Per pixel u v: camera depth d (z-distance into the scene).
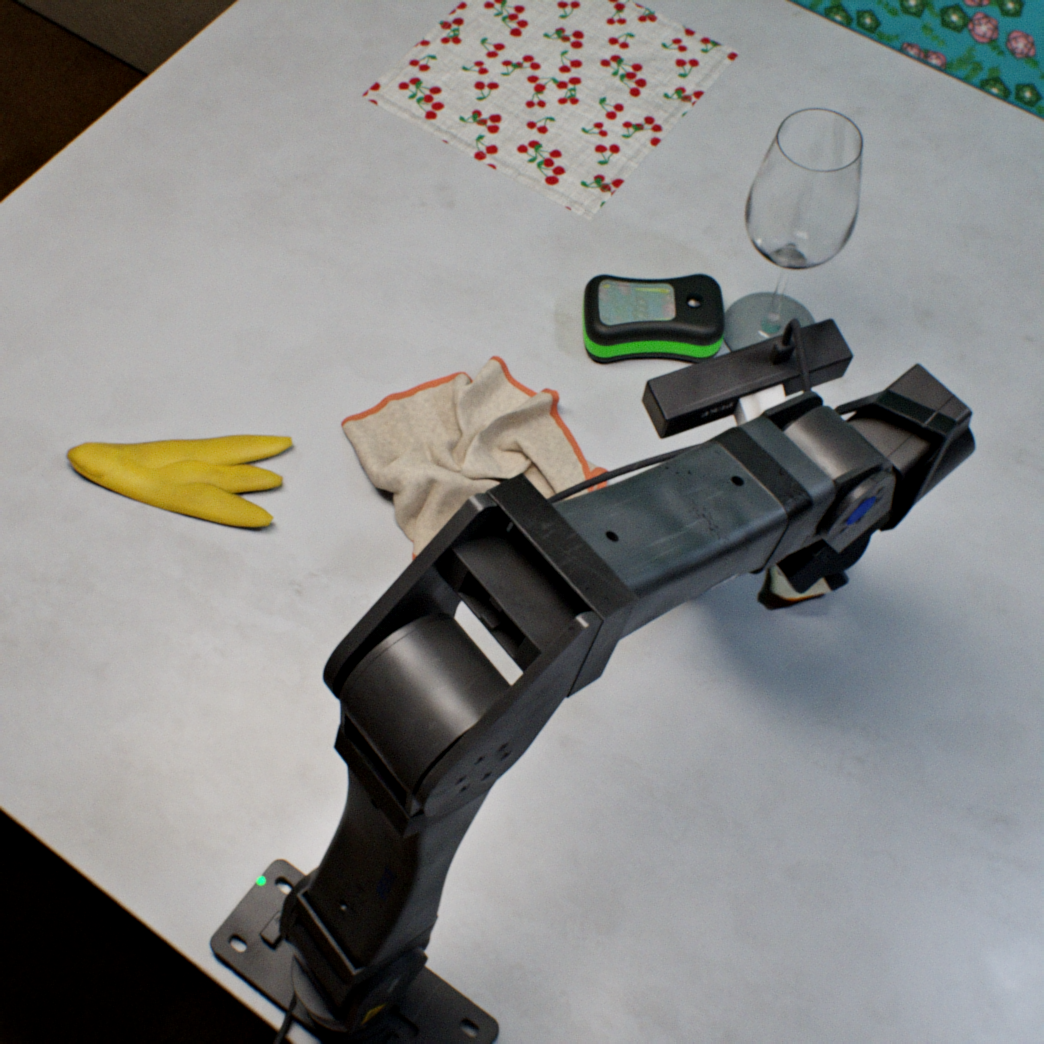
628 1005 0.919
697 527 0.648
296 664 1.037
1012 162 1.274
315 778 0.994
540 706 0.602
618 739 1.008
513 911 0.949
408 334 1.182
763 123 1.298
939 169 1.270
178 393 1.154
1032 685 1.027
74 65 2.526
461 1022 0.911
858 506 0.720
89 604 1.061
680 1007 0.918
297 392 1.154
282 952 0.926
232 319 1.191
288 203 1.253
